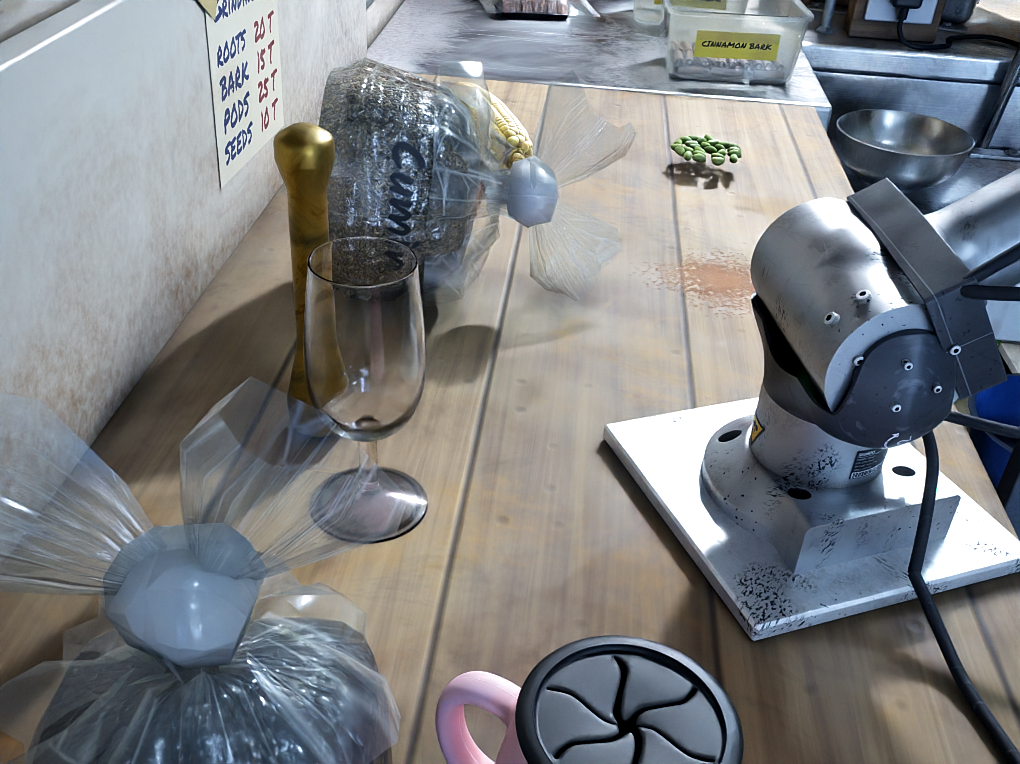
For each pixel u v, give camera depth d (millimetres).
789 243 480
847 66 1305
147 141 569
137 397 578
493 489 527
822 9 1433
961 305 404
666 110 1046
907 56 1292
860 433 435
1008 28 1409
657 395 608
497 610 457
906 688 433
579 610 460
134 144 553
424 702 413
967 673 442
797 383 458
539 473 540
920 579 456
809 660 443
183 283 642
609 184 875
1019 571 498
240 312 662
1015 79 1270
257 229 765
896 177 1174
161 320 613
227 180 702
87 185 506
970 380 432
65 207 486
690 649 444
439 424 572
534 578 475
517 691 337
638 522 512
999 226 437
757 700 423
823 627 460
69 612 443
